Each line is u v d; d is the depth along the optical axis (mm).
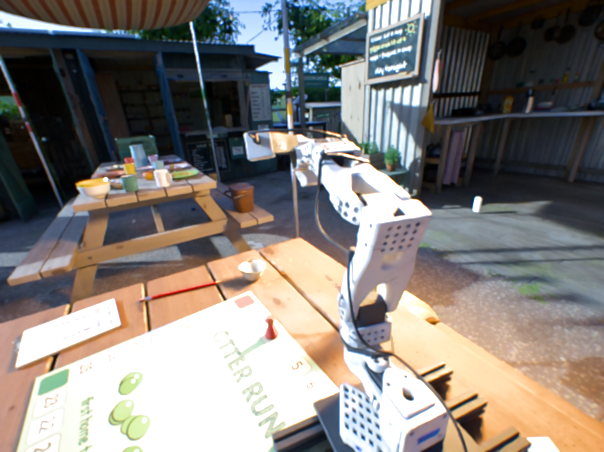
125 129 4930
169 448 316
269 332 456
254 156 371
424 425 236
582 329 1382
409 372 358
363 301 295
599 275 1782
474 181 4049
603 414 1011
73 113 3428
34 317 559
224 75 4493
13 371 436
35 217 3755
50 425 350
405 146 3090
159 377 405
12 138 5153
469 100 4425
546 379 1150
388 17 2876
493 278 1823
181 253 2456
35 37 3207
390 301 288
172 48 3869
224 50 4188
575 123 3649
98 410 364
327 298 557
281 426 331
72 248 1614
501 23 3969
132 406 366
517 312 1520
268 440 318
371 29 3095
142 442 324
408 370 360
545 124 3895
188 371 412
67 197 4730
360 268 240
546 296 1626
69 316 545
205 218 3282
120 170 2293
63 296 1943
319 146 313
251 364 416
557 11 3457
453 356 411
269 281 627
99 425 346
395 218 210
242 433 326
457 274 1891
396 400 252
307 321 499
